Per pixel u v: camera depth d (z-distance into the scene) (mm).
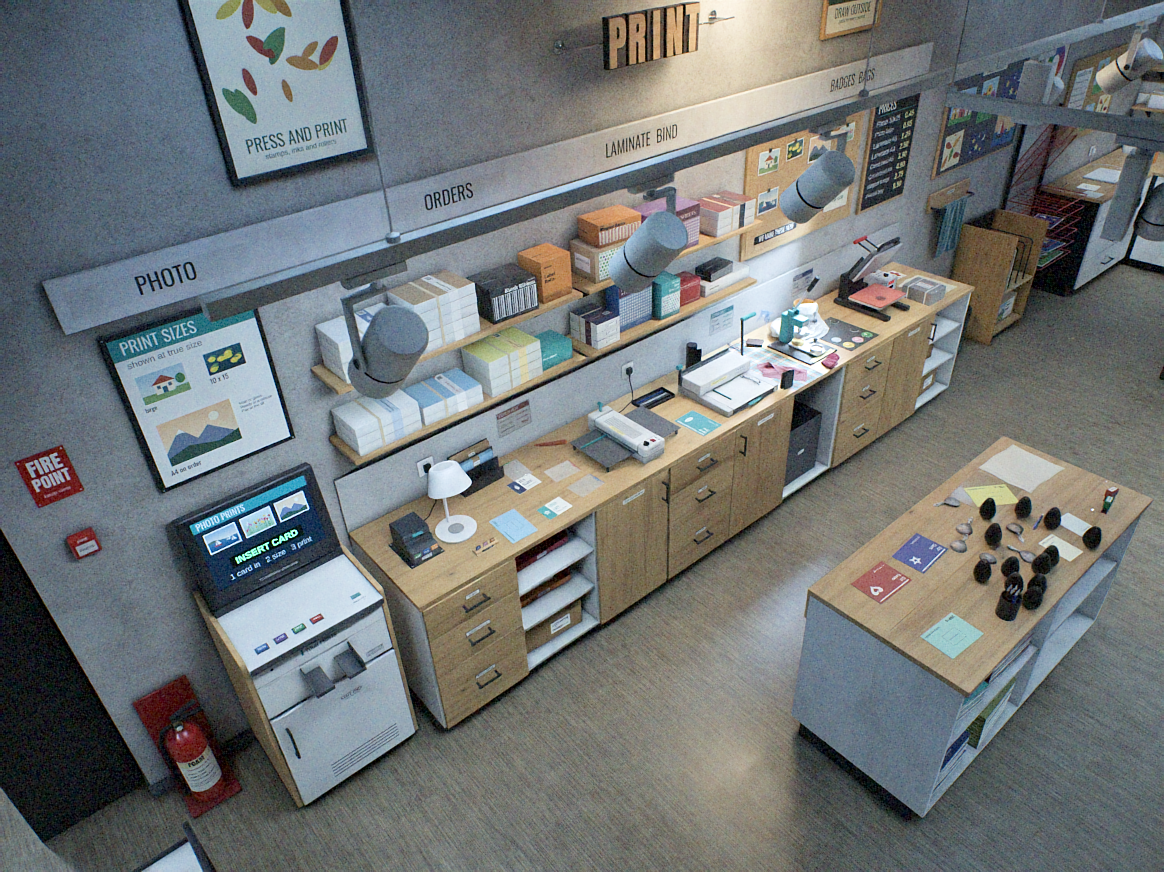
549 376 3897
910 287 5478
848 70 4763
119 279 2721
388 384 1604
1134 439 5619
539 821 3550
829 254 5461
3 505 2805
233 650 3115
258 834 3560
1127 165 1936
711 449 4321
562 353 3949
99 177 2591
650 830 3495
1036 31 6056
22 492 2827
